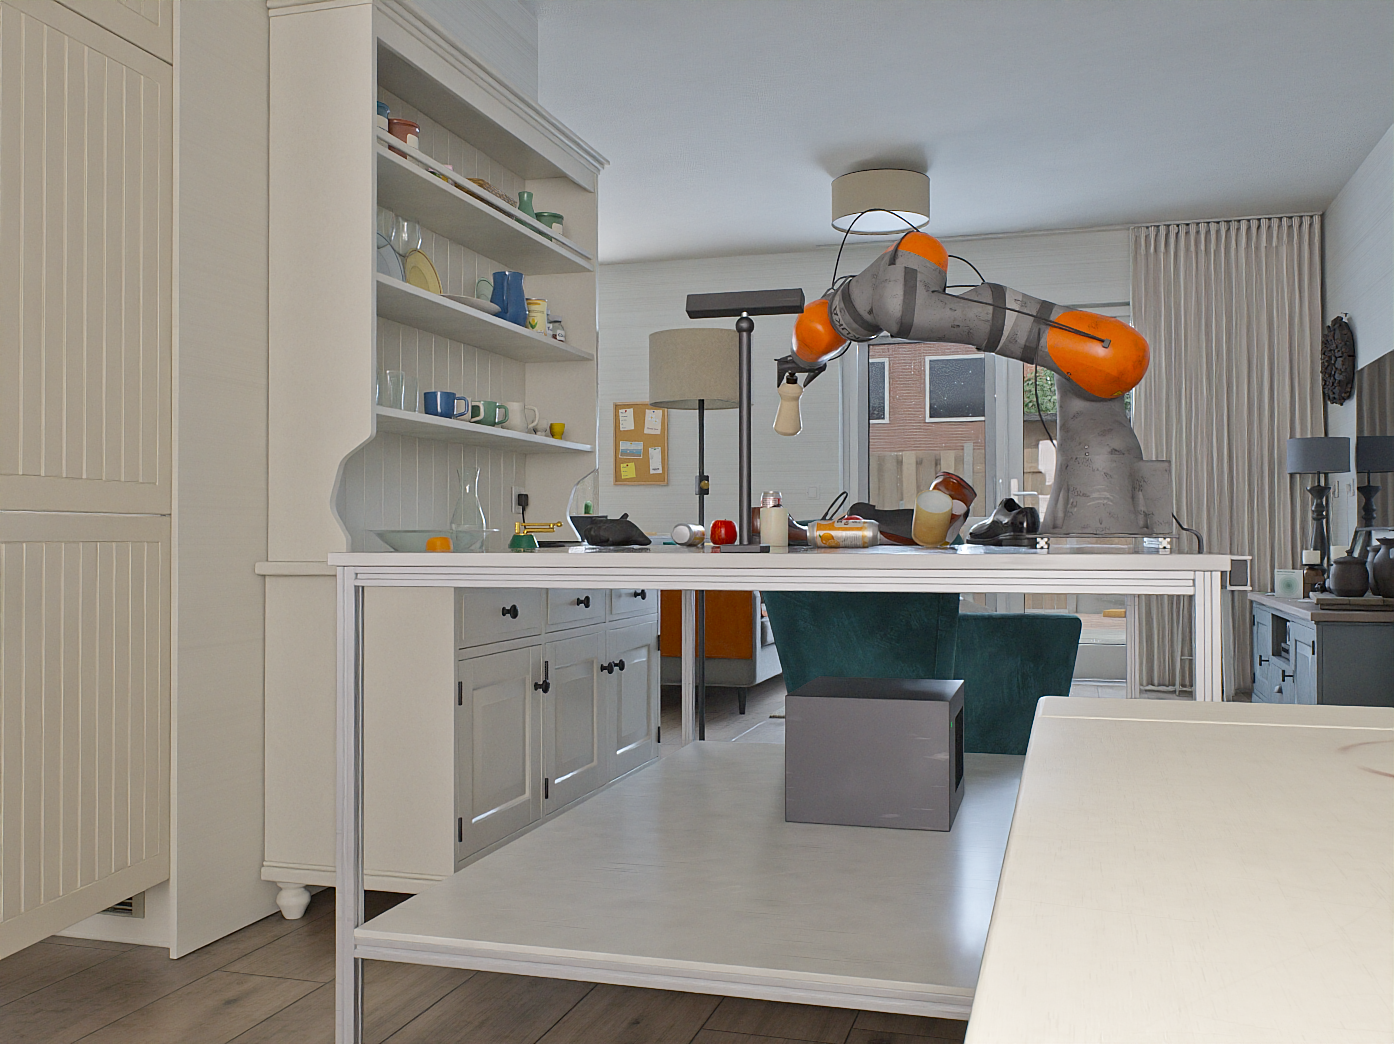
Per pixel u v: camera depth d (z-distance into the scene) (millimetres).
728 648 5874
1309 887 258
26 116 2146
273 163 2776
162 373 2482
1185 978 205
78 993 2305
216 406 2610
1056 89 4846
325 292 2735
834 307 2762
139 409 2419
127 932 2593
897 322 2544
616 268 7939
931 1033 2113
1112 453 2517
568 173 3777
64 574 2175
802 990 1757
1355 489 5983
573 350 3812
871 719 2627
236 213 2676
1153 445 6829
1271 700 5574
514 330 3411
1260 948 220
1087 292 7129
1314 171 5940
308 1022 2165
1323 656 4530
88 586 2242
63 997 2285
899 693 2708
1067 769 390
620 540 2911
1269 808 334
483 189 3240
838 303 2744
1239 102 4994
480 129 3550
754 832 2580
